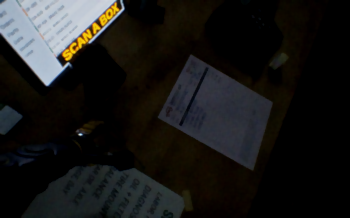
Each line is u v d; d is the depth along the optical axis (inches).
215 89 26.08
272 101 27.59
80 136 15.38
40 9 14.33
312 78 62.82
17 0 13.01
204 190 22.05
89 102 19.69
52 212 18.42
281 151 69.61
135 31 25.95
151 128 22.73
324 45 54.19
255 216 61.05
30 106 20.60
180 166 22.23
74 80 22.17
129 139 21.84
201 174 22.49
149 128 22.68
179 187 21.56
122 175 20.63
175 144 22.82
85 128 16.56
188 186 21.80
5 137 19.32
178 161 22.34
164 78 24.92
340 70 56.84
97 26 18.90
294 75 29.87
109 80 14.77
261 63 29.11
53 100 21.26
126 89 23.41
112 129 20.74
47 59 16.12
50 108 20.97
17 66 14.54
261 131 25.79
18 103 20.43
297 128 73.92
